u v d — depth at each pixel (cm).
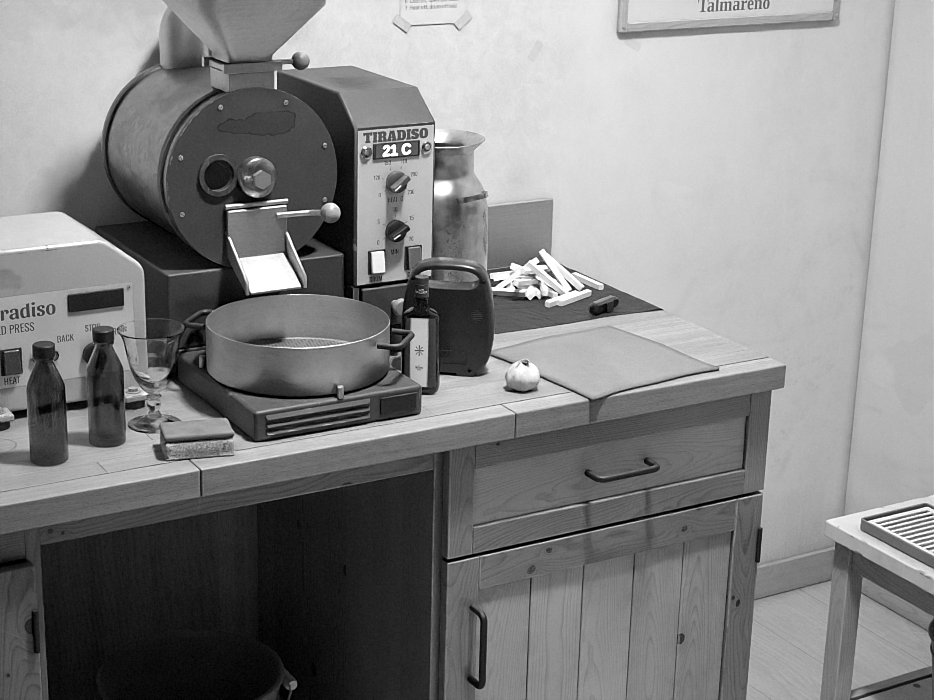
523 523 263.3
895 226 369.1
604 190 337.3
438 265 263.3
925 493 372.2
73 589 302.9
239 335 263.6
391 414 249.4
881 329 377.0
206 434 233.1
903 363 372.6
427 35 308.5
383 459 244.2
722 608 290.3
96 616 306.6
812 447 385.3
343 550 286.3
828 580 398.5
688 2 333.6
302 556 301.5
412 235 273.3
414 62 308.7
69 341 246.3
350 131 264.4
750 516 286.8
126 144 268.6
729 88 345.6
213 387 250.4
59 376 247.0
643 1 328.3
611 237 341.3
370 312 262.0
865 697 326.6
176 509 235.4
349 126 264.4
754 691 349.1
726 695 295.8
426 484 257.5
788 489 385.2
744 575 289.9
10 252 238.5
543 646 273.0
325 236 277.1
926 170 359.1
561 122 327.9
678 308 354.9
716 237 354.7
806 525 391.3
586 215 336.8
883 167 369.8
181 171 254.2
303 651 307.0
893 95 364.4
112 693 275.0
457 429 249.2
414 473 260.3
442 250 288.0
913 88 359.1
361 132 263.7
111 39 280.0
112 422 246.0
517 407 255.8
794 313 371.3
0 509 217.6
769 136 354.2
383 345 247.0
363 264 270.3
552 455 263.1
